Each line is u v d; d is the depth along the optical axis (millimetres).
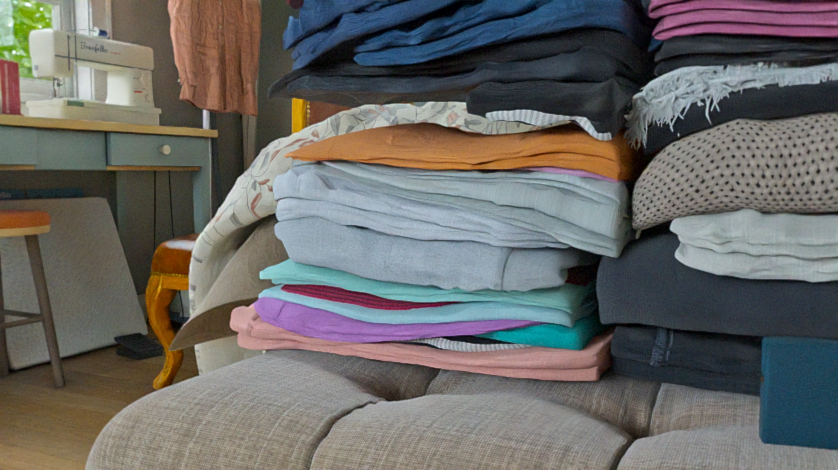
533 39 548
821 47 442
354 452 423
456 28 539
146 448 469
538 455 394
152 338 2726
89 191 2761
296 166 621
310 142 1106
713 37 473
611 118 471
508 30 514
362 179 572
